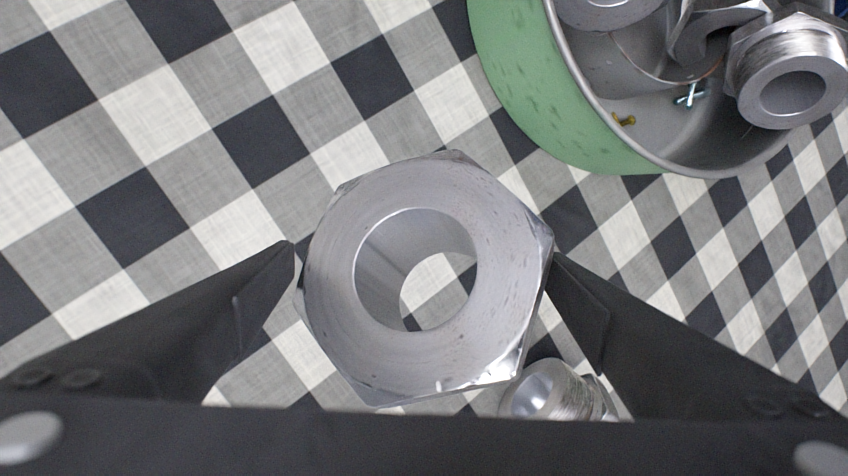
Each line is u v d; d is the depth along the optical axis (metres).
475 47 0.332
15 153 0.239
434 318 0.330
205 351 0.089
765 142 0.333
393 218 0.148
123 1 0.253
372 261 0.155
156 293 0.266
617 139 0.285
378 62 0.307
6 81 0.236
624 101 0.382
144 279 0.263
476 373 0.125
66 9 0.244
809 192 0.480
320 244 0.149
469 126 0.333
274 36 0.283
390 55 0.310
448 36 0.324
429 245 0.174
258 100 0.281
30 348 0.245
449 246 0.175
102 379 0.066
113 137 0.255
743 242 0.445
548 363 0.335
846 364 0.520
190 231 0.271
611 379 0.101
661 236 0.405
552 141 0.331
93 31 0.249
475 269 0.340
